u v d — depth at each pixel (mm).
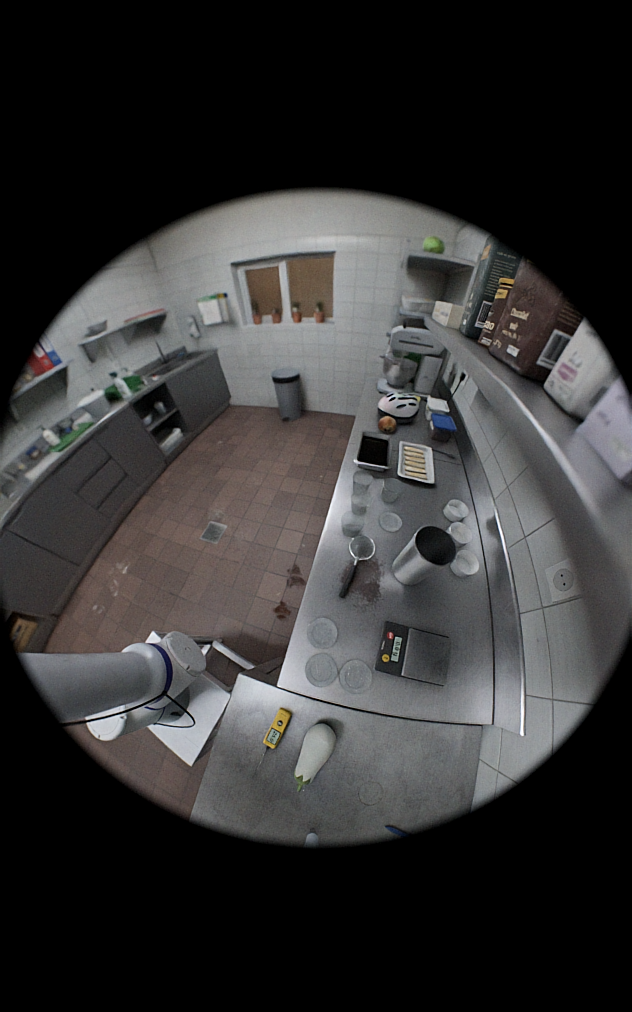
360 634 500
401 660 444
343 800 307
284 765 357
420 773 332
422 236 1031
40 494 987
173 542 1654
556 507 125
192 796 677
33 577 973
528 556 437
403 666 428
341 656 471
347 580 565
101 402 1338
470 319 385
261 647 1213
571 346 152
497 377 223
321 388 2560
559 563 333
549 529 384
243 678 476
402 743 380
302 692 424
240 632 1265
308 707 439
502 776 253
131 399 1513
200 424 2509
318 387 2557
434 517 707
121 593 1373
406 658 437
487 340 343
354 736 397
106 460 1480
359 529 683
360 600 551
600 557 83
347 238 1178
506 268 260
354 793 317
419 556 433
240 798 303
